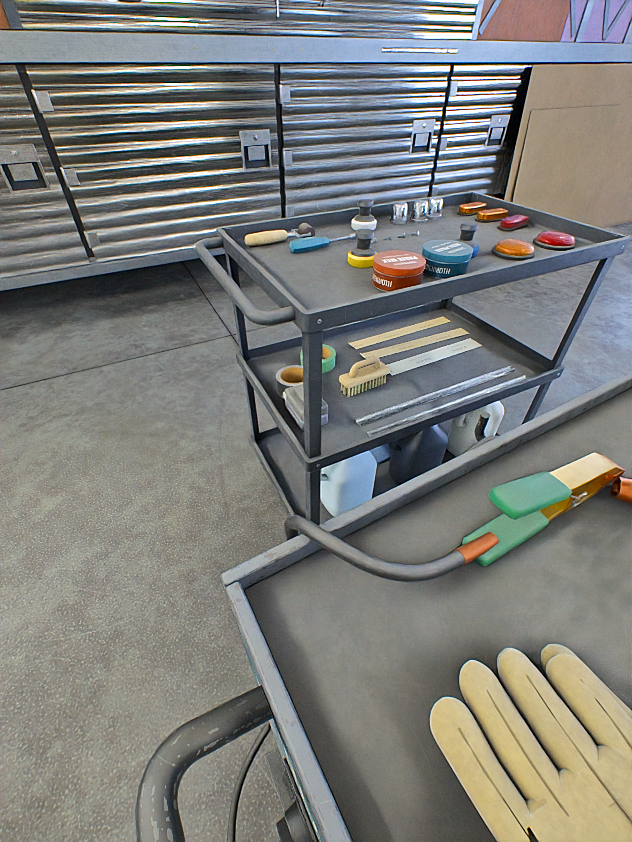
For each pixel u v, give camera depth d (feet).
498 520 1.148
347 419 3.387
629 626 0.965
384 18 7.017
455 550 1.061
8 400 6.138
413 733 0.813
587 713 0.745
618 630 0.959
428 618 0.982
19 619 3.692
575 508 1.223
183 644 3.525
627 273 9.772
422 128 8.506
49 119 5.905
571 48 8.934
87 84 5.881
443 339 4.360
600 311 8.267
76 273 7.246
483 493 1.268
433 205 3.691
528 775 0.684
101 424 5.713
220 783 2.838
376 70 7.451
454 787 0.751
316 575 1.067
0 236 6.464
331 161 8.092
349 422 3.358
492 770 0.688
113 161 6.551
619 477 1.211
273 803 2.760
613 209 12.274
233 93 6.699
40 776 2.871
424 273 2.745
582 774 0.682
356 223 3.459
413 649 0.930
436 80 8.059
